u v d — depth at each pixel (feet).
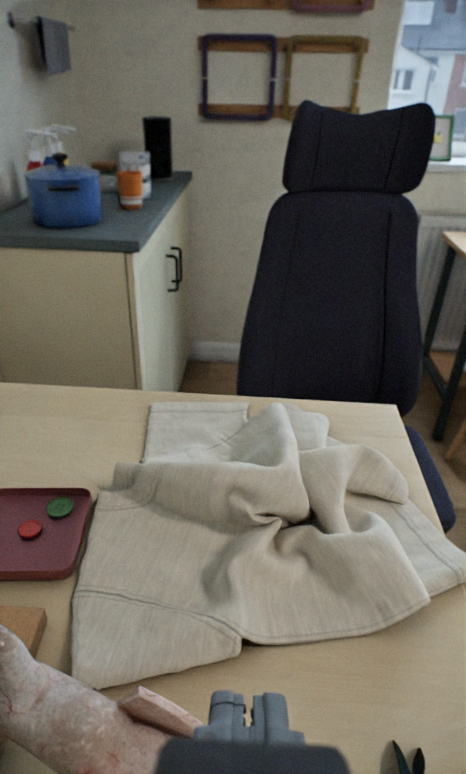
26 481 1.850
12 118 4.916
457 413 7.250
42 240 4.043
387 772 1.099
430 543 1.615
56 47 5.267
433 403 7.460
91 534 1.624
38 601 1.436
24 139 5.186
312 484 1.606
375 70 6.159
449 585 1.479
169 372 6.217
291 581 1.470
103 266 4.134
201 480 1.566
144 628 1.311
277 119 6.522
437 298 6.912
